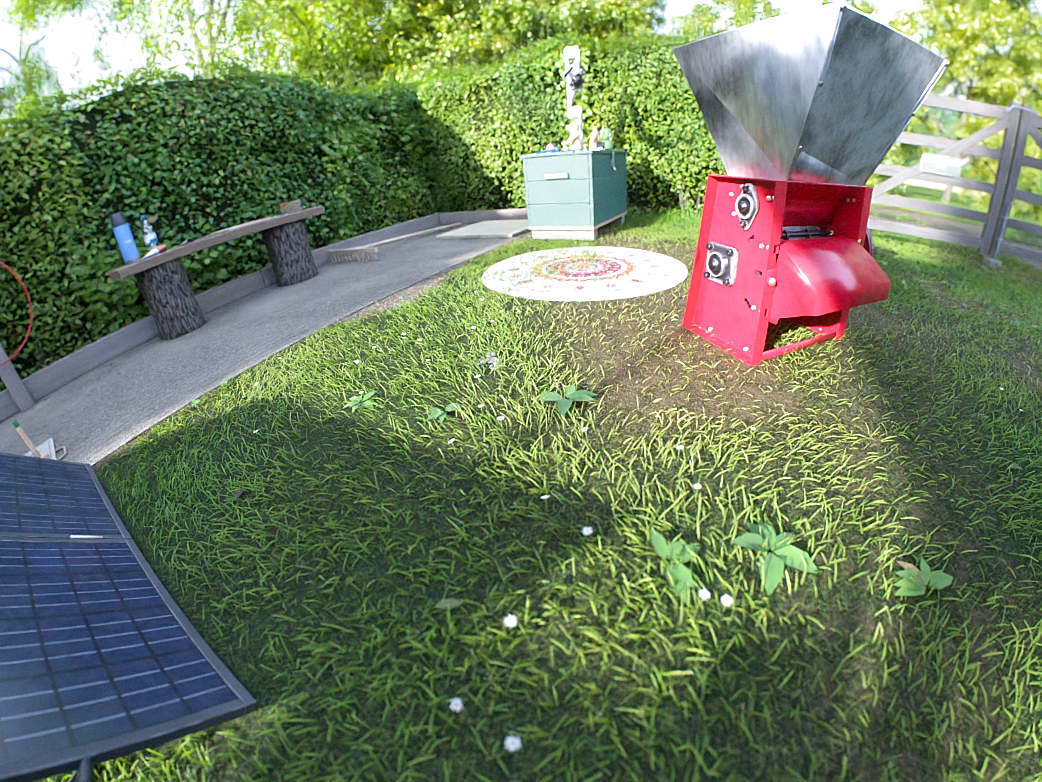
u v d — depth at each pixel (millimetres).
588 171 2263
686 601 482
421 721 364
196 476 762
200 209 2136
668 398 892
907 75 586
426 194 4084
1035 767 195
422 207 4001
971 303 1343
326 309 1720
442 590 527
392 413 929
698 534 564
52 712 206
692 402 871
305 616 489
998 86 4012
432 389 1011
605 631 460
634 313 1339
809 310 811
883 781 253
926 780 238
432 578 541
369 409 952
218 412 1004
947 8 3870
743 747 321
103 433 948
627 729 355
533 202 2521
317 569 559
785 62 608
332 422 915
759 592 475
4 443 944
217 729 343
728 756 317
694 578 506
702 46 764
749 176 858
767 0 5562
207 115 1865
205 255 2164
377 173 3321
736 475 667
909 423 723
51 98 1220
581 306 1442
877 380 879
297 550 580
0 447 921
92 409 1105
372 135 3191
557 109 3081
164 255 1534
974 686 295
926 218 4157
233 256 2380
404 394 990
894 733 278
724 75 760
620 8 4307
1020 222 1780
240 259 2489
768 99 694
